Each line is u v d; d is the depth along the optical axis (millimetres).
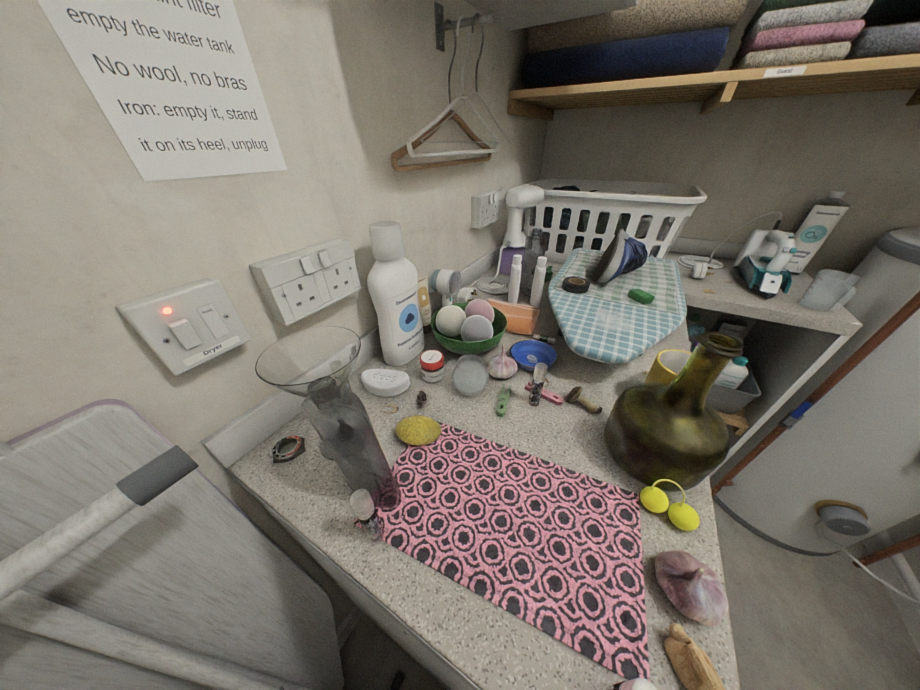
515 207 859
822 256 983
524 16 637
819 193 914
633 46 663
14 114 208
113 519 203
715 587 264
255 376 418
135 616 332
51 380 258
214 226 327
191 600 382
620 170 1129
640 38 663
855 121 814
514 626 273
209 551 388
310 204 416
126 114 250
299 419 482
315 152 401
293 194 391
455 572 305
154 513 325
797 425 921
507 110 840
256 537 444
